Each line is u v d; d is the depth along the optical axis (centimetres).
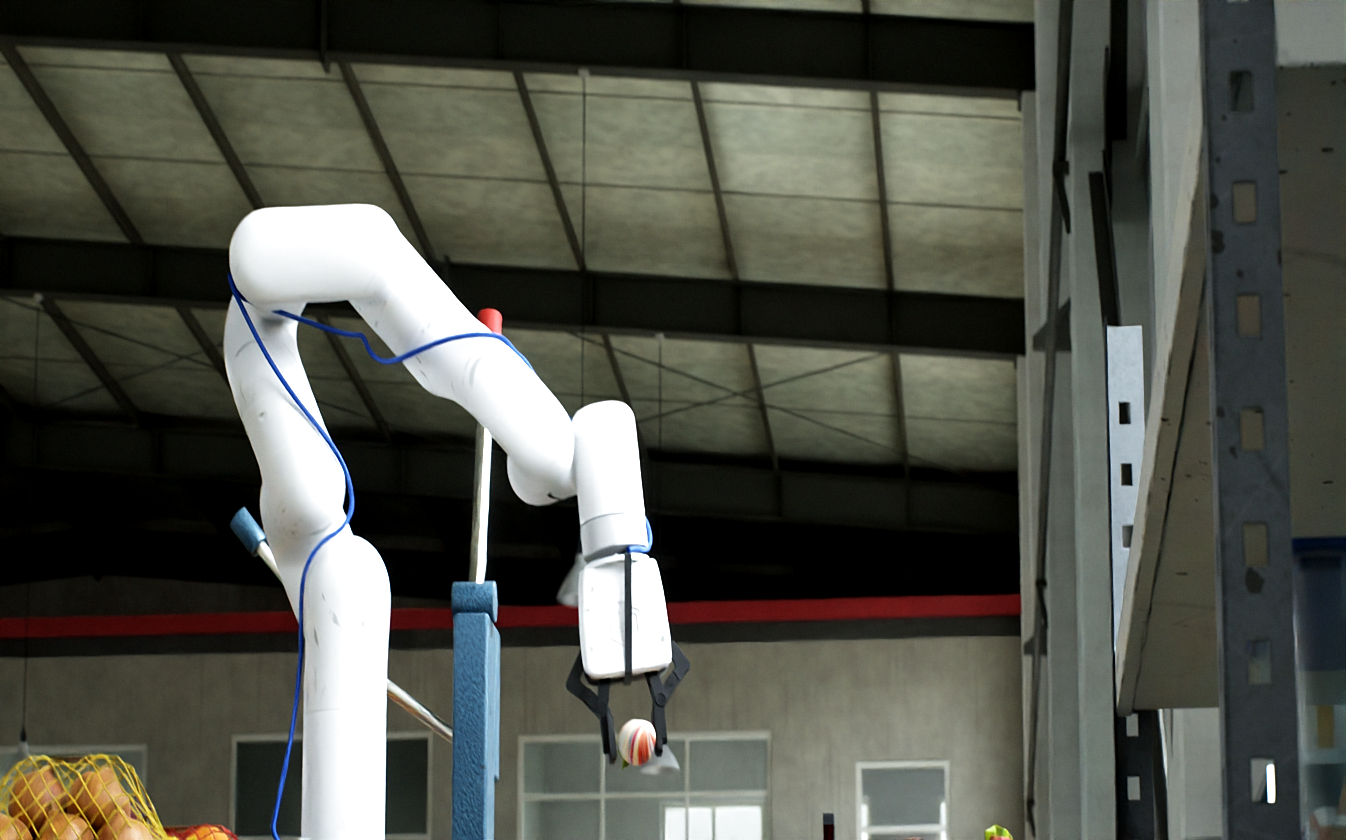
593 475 387.4
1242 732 184.6
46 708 3768.5
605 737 384.5
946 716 3667.2
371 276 383.2
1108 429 350.2
